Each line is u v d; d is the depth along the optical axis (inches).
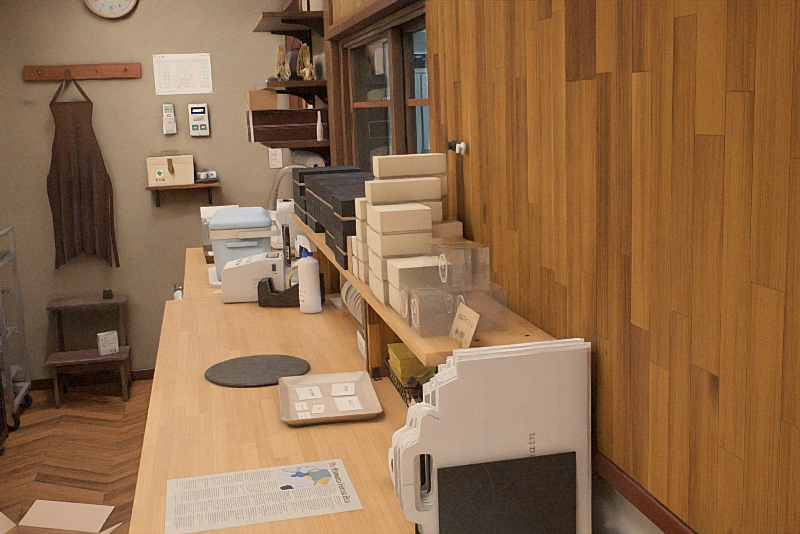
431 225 59.82
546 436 44.66
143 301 196.83
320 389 77.88
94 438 164.27
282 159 198.32
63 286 192.75
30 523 116.63
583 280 46.19
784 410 30.57
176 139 192.87
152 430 69.77
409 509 43.72
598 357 45.10
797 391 29.81
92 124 188.78
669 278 37.55
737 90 31.84
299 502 55.95
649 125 38.24
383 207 61.20
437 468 43.49
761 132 30.67
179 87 191.26
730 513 34.33
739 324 32.81
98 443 161.68
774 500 31.52
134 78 189.09
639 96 38.90
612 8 40.76
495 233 59.65
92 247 190.63
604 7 41.54
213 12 190.34
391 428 68.15
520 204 54.53
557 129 48.05
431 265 56.54
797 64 28.58
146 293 196.69
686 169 35.59
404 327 54.16
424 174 64.99
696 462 36.52
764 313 31.27
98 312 195.17
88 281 193.69
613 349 43.33
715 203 33.75
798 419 29.87
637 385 41.14
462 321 50.10
